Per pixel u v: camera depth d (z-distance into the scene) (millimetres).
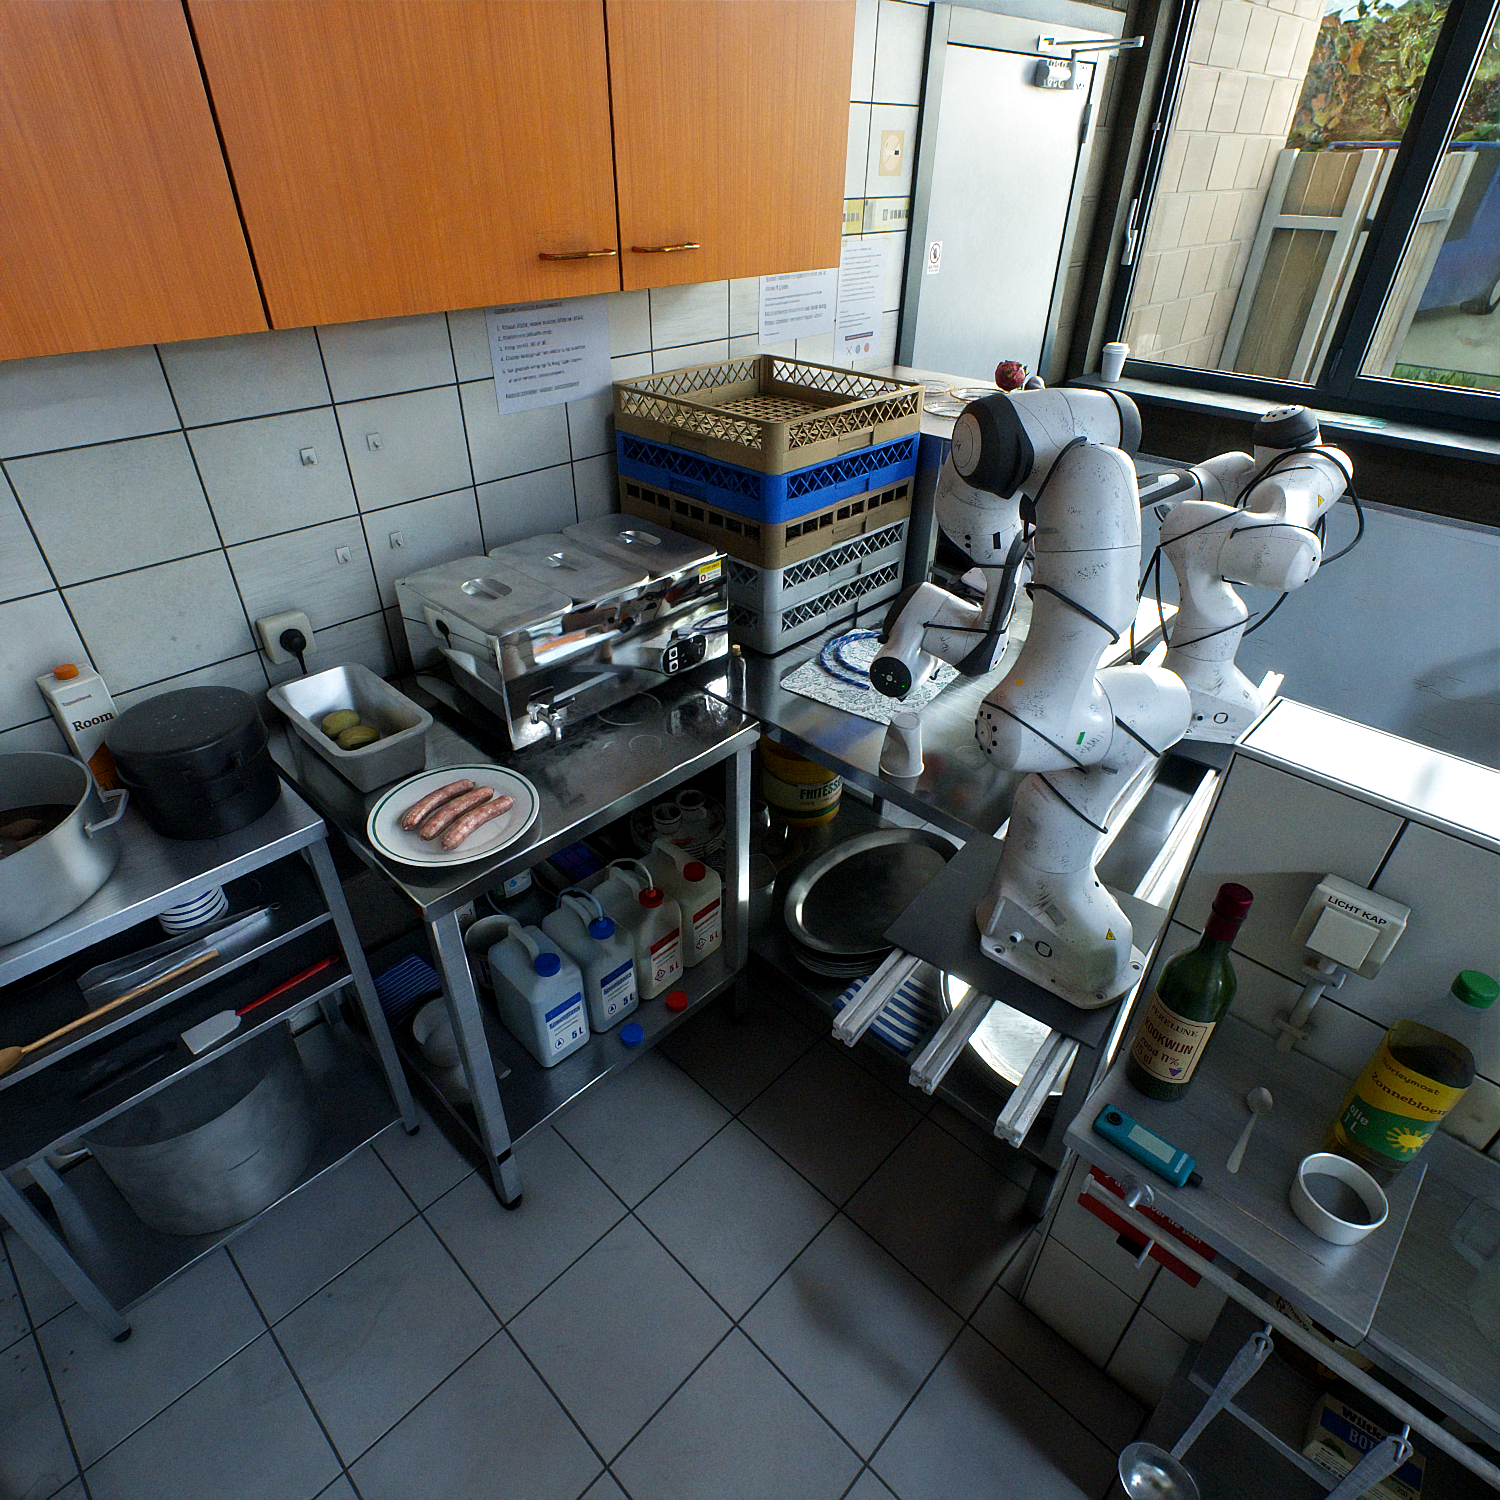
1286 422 1602
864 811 2583
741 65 1529
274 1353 1590
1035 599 1000
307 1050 2027
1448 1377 824
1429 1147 980
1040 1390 1553
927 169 2423
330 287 1214
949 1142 1940
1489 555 2651
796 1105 2012
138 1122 1534
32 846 1199
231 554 1567
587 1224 1786
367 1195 1831
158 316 1091
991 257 2806
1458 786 896
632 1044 1895
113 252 1037
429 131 1224
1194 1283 1252
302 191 1146
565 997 1781
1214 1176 974
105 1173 1781
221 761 1358
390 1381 1556
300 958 1668
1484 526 2696
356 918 2080
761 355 2220
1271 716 1005
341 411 1602
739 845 1865
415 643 1689
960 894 1272
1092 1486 1442
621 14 1348
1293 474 1515
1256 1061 1090
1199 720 1609
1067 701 965
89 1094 1413
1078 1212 1449
